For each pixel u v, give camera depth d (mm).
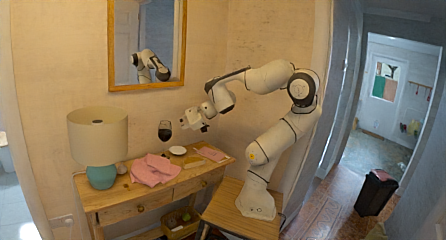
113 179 859
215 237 1261
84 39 823
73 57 827
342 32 820
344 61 925
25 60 738
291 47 823
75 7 760
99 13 814
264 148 683
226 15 1139
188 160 1045
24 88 769
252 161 712
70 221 1040
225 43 1202
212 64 1201
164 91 1096
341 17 763
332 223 1231
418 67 1712
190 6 1004
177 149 1206
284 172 934
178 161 1091
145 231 1398
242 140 1215
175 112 1177
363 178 1695
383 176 1015
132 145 1109
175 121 1198
